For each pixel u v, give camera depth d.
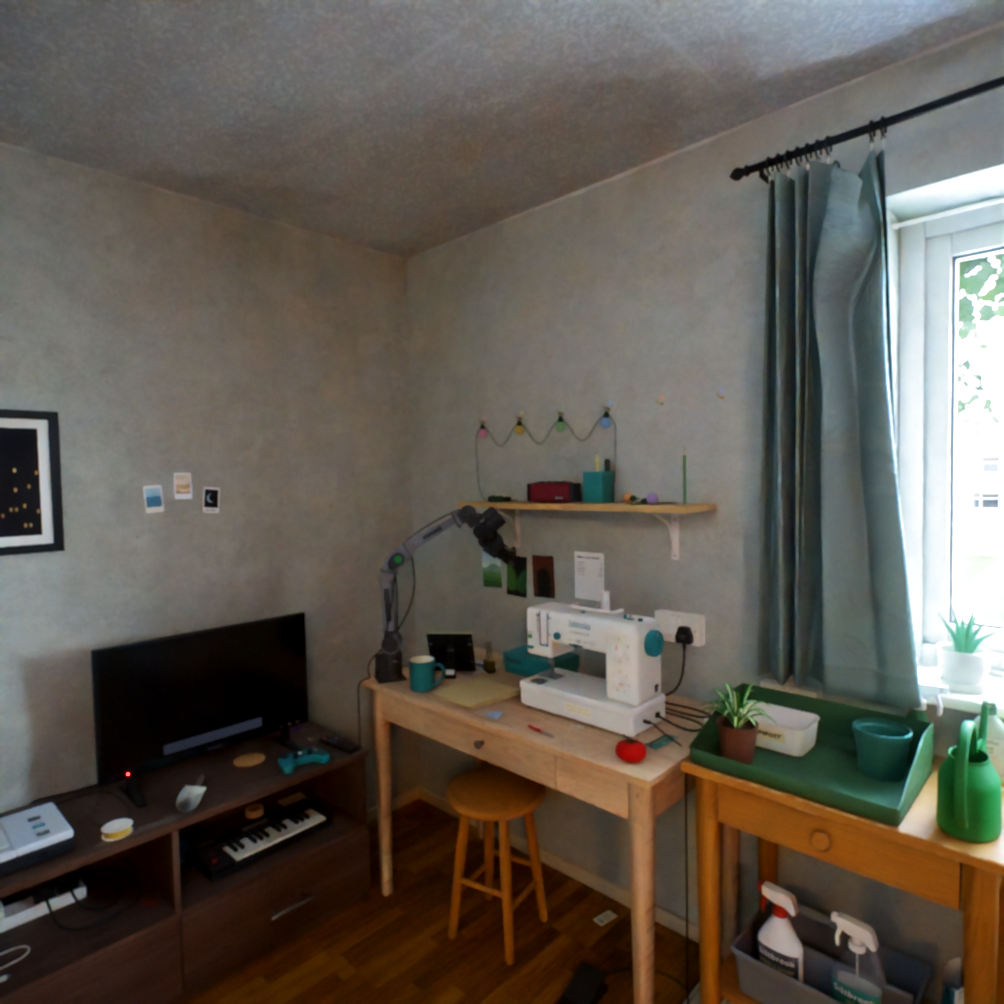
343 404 2.552
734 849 1.799
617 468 2.072
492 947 1.934
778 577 1.555
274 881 1.896
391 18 1.320
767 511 1.632
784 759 1.467
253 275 2.280
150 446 2.046
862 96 1.547
